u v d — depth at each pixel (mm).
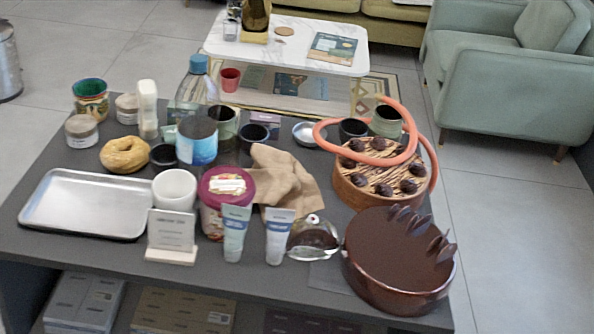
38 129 2526
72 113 1363
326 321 1244
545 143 2732
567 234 2204
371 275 931
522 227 2218
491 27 2851
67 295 1247
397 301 916
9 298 1114
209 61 2486
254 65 2871
